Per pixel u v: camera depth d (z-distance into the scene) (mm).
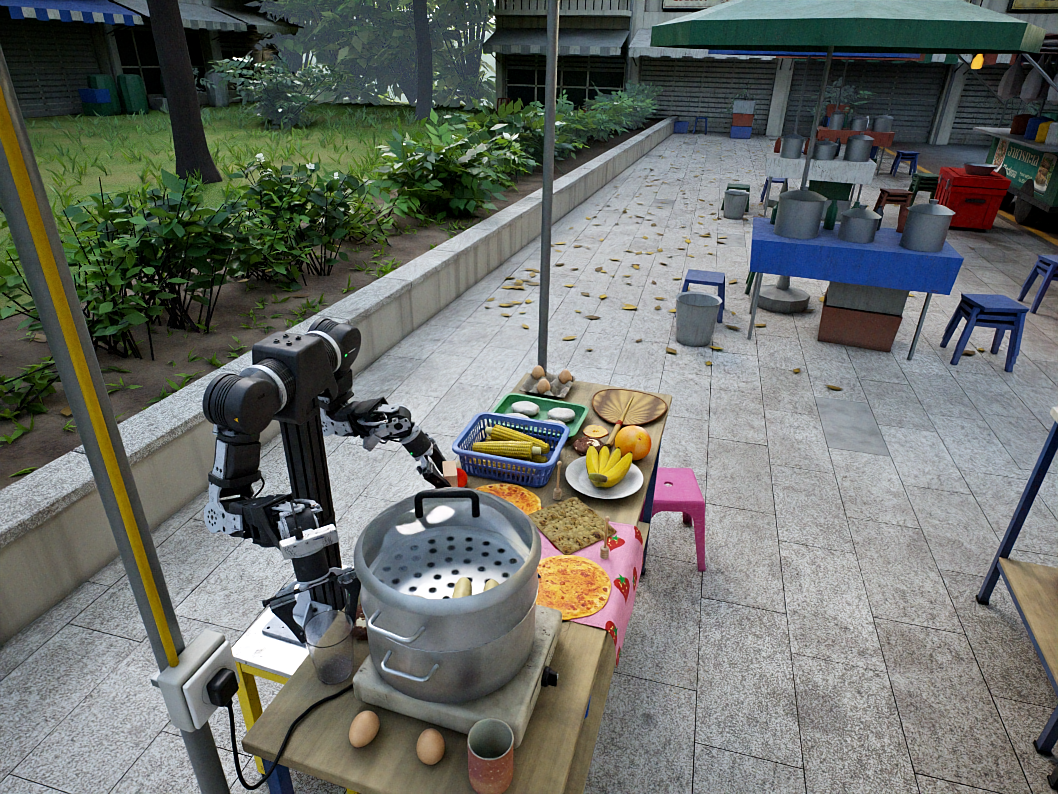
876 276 4173
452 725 1066
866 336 4545
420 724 1101
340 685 1166
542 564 1446
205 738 988
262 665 1547
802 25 3595
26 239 634
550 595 1363
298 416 1317
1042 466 2152
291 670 1536
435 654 987
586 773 1559
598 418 2052
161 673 874
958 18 3507
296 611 1668
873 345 4553
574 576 1415
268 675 1559
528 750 1064
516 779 1021
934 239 4083
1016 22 3499
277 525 1171
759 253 4334
